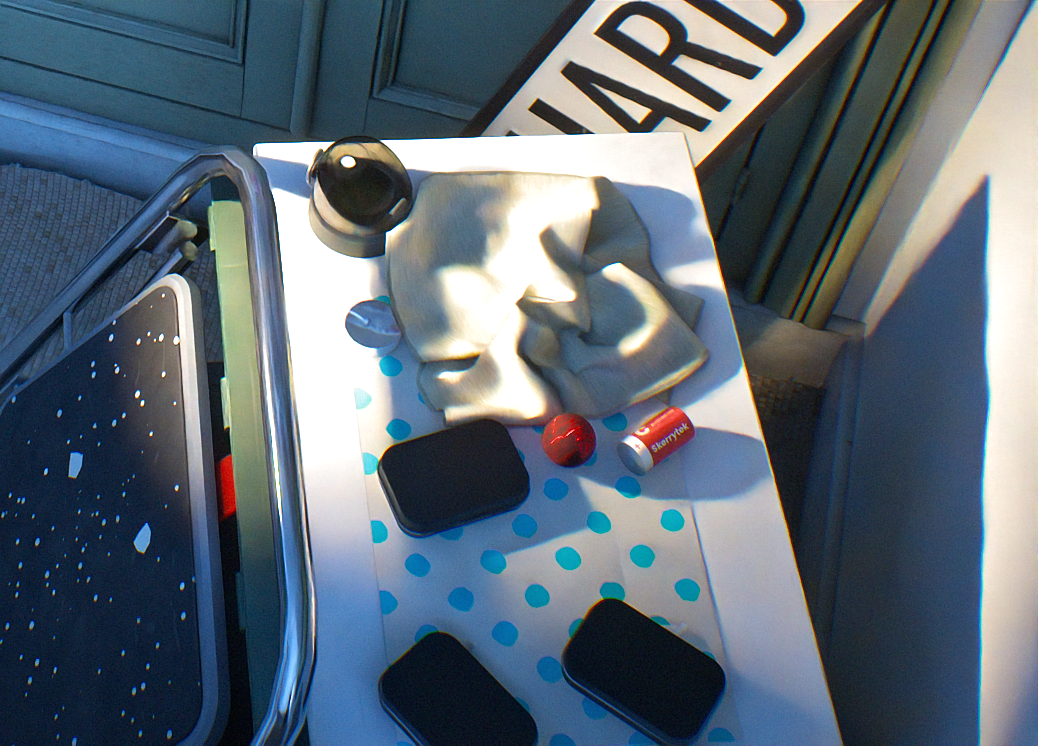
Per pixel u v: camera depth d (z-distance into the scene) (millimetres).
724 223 2105
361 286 1533
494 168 1604
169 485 1513
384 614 1372
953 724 1438
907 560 1692
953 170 1887
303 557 1325
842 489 2009
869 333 2094
